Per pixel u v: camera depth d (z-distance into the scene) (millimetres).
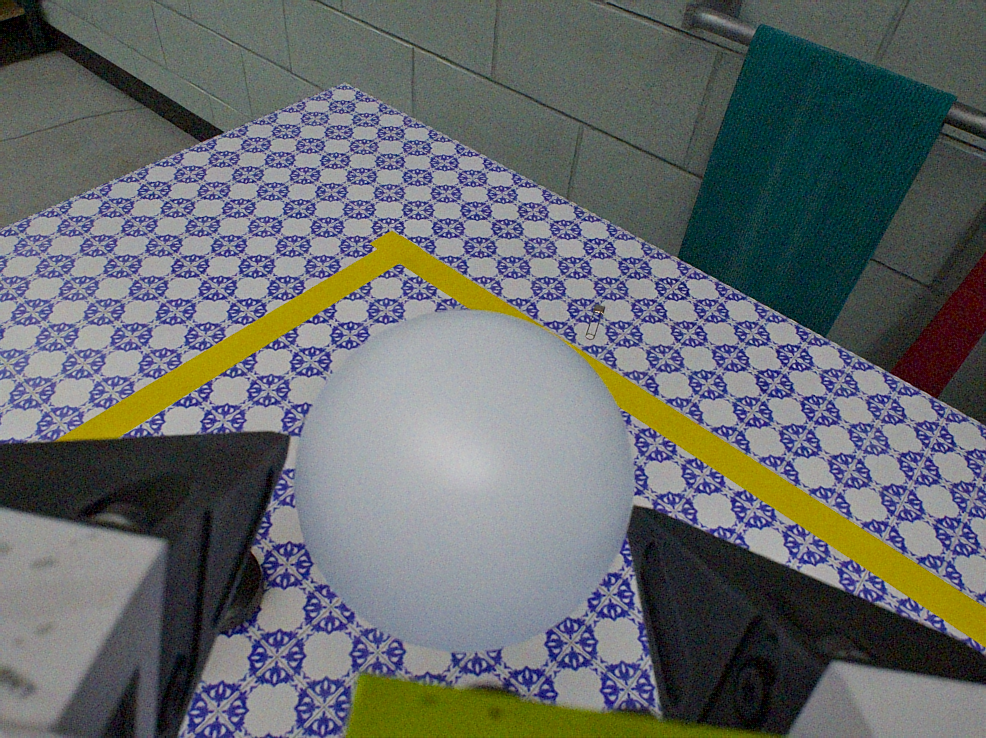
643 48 1086
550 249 684
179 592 71
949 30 820
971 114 751
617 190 1266
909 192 948
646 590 122
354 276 637
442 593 103
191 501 80
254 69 1799
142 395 530
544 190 750
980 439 562
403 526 101
